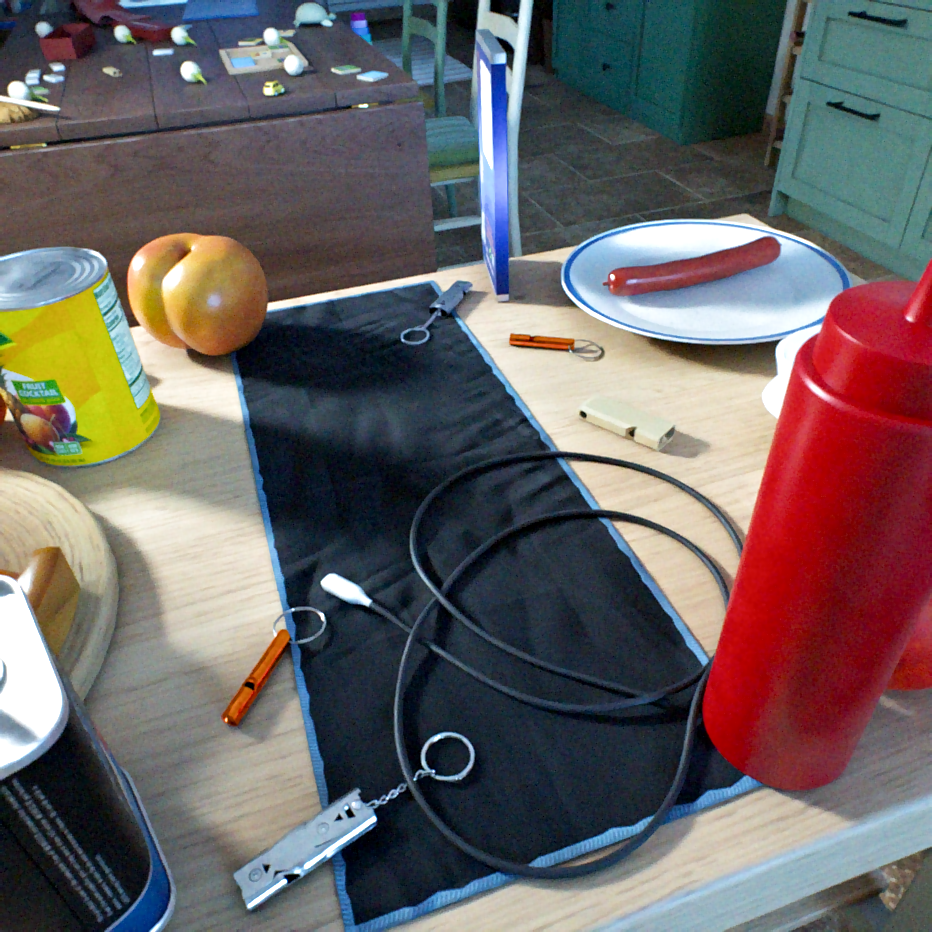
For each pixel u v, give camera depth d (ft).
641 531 1.309
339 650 1.138
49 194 5.140
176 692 1.099
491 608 1.187
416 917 0.857
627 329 1.708
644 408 1.587
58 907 0.747
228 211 5.540
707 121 11.875
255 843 0.929
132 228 5.404
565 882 0.879
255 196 5.542
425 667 1.108
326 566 1.273
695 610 1.173
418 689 1.080
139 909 0.823
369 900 0.871
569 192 10.672
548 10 16.026
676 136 12.056
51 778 0.669
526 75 15.837
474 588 1.220
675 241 2.113
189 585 1.258
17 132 4.998
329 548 1.305
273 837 0.933
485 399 1.632
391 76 5.723
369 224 5.910
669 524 1.320
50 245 5.304
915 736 1.001
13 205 5.111
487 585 1.224
